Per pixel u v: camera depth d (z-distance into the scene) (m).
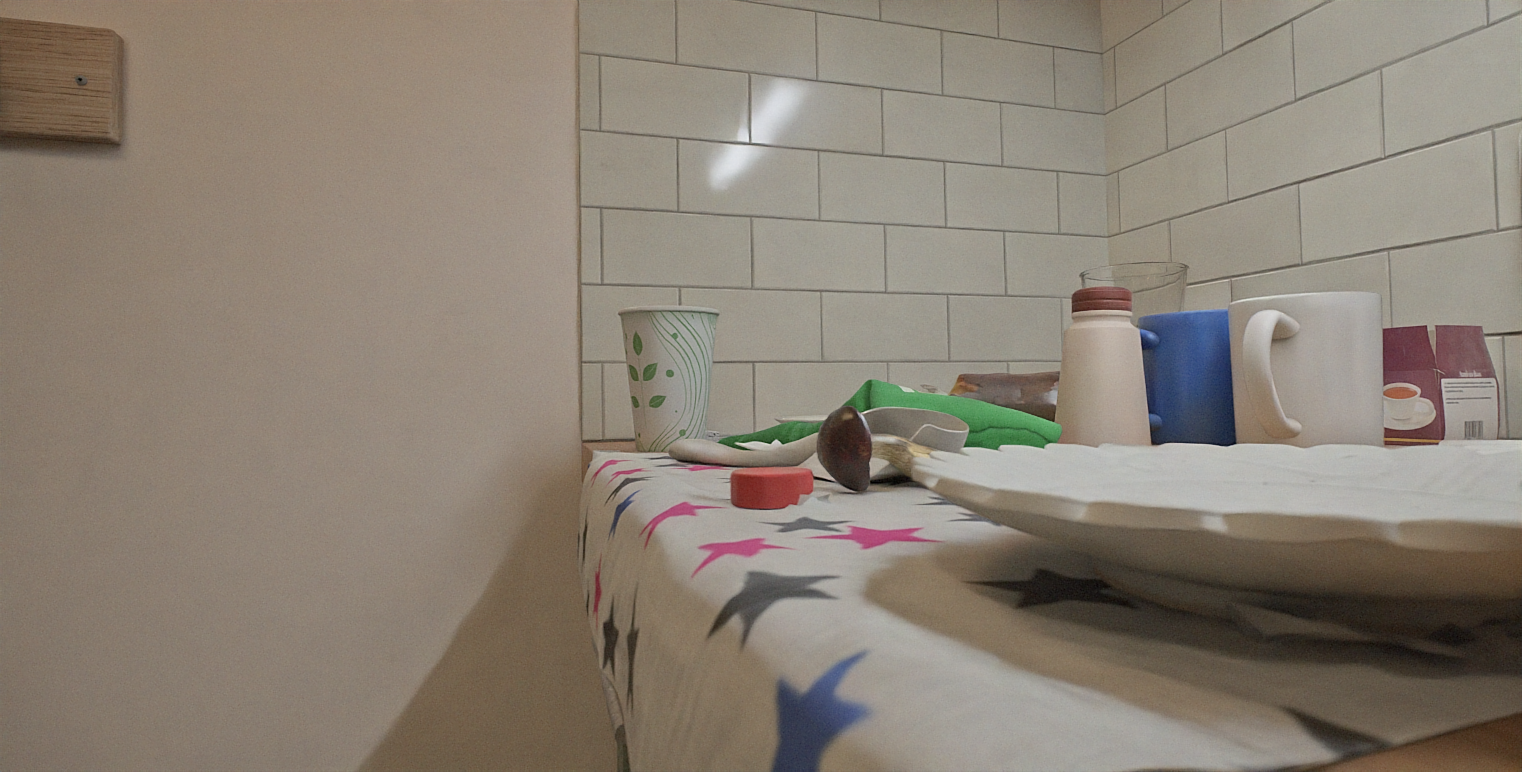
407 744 0.686
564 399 0.738
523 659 0.718
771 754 0.115
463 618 0.703
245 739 0.648
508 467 0.720
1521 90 0.543
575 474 0.738
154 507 0.635
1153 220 0.866
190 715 0.637
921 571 0.176
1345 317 0.444
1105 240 0.934
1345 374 0.444
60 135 0.610
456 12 0.721
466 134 0.719
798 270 0.810
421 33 0.711
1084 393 0.505
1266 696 0.101
